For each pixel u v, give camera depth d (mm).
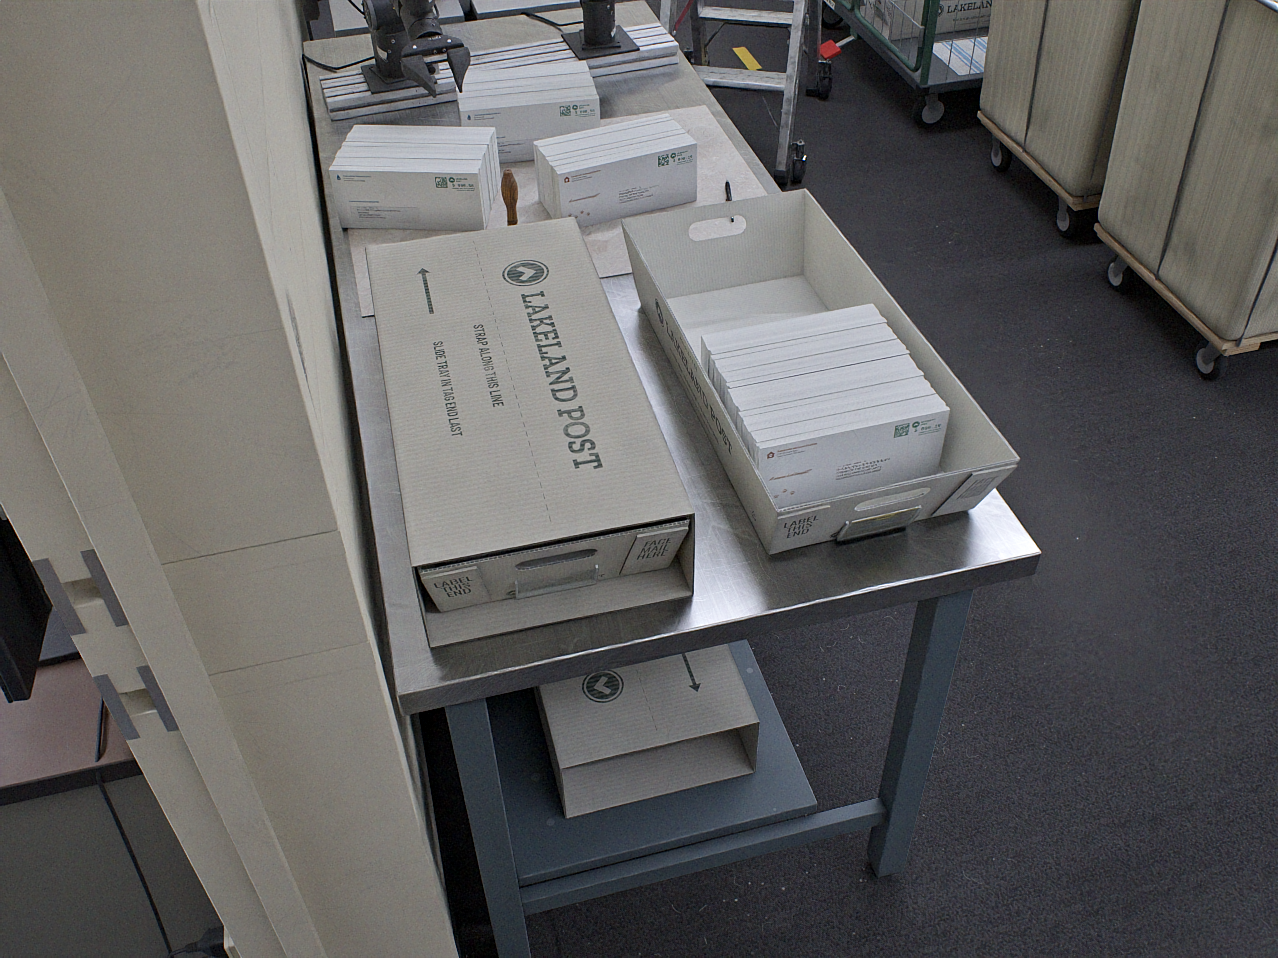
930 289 3228
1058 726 2175
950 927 1898
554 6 2690
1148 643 2313
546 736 1874
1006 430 2790
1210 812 2039
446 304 1573
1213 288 2739
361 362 1705
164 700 1024
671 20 3549
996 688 2241
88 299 767
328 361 1444
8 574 1189
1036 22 3224
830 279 1750
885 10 3977
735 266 1811
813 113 4020
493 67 2342
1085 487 2641
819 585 1370
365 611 1062
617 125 1995
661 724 1765
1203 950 1861
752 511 1416
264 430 869
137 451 852
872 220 3500
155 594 927
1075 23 3045
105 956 1541
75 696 1350
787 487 1438
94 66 676
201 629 982
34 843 1358
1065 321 3106
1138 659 2285
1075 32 3052
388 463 1542
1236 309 2679
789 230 1814
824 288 1774
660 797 1826
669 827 1788
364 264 1893
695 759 1872
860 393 1455
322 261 1782
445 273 1630
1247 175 2549
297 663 1037
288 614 996
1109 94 3025
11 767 1282
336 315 1896
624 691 1811
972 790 2081
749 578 1380
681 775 1850
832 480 1452
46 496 857
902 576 1377
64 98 683
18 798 1280
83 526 883
